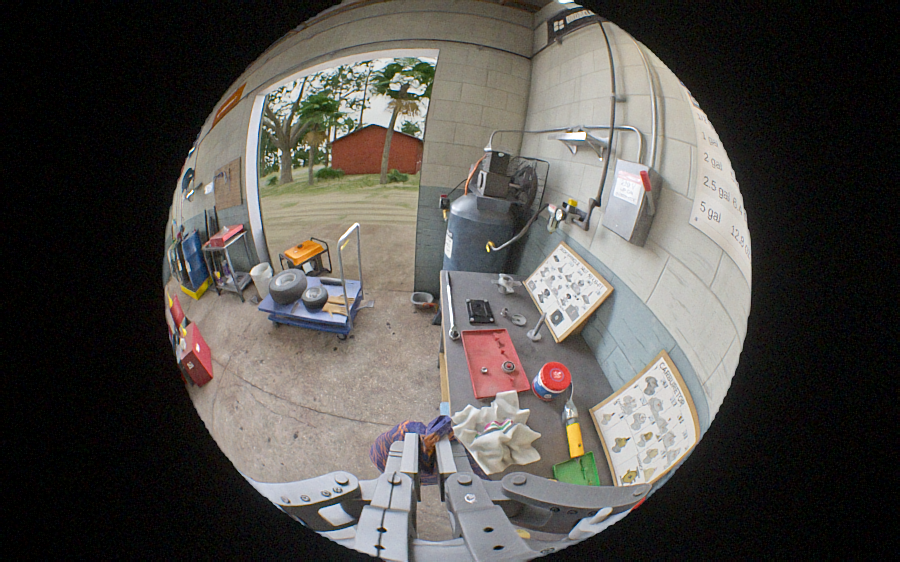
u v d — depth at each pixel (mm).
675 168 311
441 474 51
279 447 600
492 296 1034
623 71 312
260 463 346
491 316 890
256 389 884
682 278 346
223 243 1153
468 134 1491
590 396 556
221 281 1423
